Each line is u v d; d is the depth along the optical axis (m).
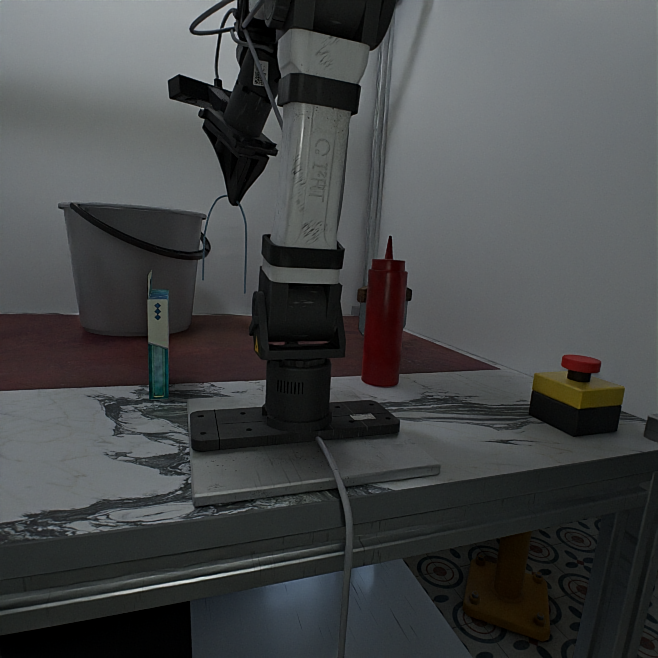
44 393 0.501
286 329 0.396
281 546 0.326
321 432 0.396
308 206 0.362
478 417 0.507
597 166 0.589
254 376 0.616
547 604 1.225
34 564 0.260
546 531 1.618
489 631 1.161
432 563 1.416
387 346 0.592
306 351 0.394
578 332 0.620
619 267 0.561
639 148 0.533
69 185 0.995
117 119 1.002
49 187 0.983
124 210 0.758
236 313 1.178
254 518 0.303
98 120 0.990
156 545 0.284
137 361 0.656
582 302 0.614
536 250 0.694
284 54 0.333
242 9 0.506
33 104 0.944
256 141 0.609
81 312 0.834
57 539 0.262
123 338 0.803
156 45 1.000
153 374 0.496
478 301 0.830
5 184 0.954
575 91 0.620
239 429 0.388
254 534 0.306
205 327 0.957
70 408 0.462
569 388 0.468
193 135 1.062
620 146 0.557
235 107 0.581
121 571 0.289
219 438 0.367
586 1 0.600
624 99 0.551
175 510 0.297
